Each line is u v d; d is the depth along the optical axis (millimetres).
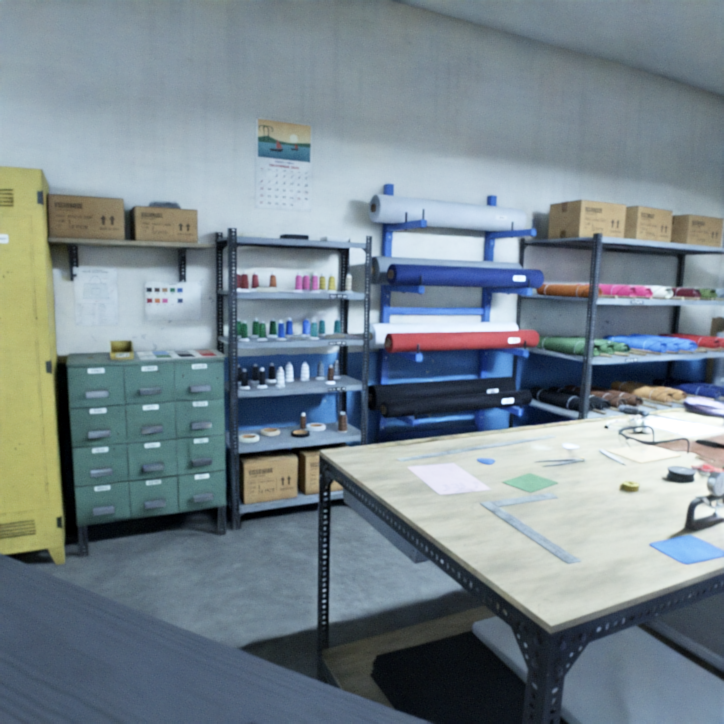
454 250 3834
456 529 1162
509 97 3843
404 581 2590
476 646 1724
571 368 4467
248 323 3303
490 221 3651
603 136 4260
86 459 2648
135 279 3002
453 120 3682
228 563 2709
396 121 3511
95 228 2638
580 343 3722
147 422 2745
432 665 1634
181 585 2499
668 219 3957
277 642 2124
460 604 2410
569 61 4018
